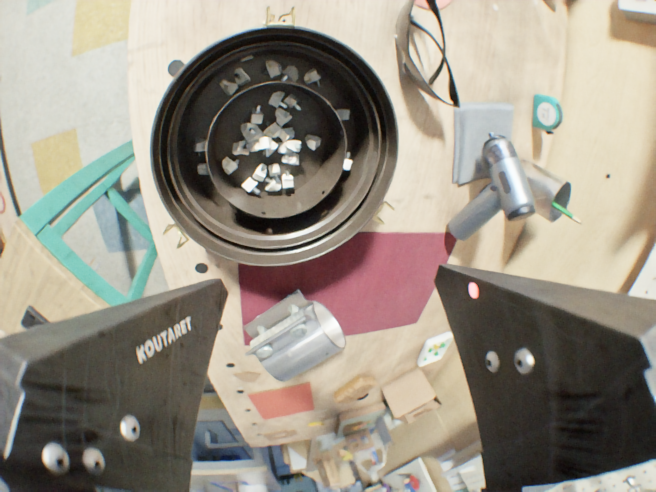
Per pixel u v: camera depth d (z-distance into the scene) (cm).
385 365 60.6
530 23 22.1
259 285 35.5
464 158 32.6
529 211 24.8
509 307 5.3
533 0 19.5
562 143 34.0
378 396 73.0
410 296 46.1
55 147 66.9
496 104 28.2
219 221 25.2
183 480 5.2
